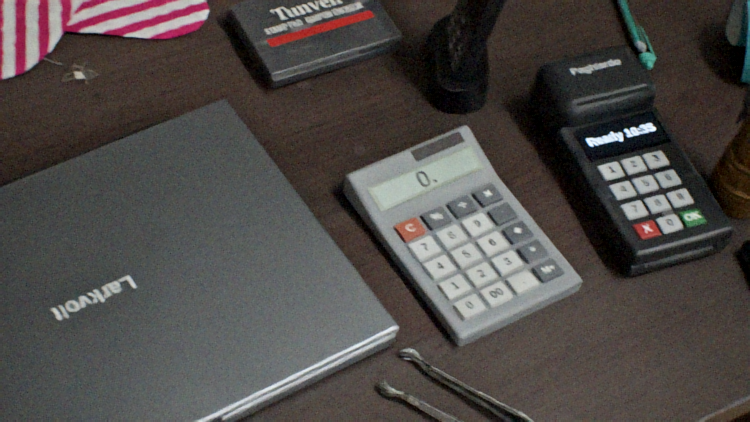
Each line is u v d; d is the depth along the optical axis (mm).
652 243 1205
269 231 1175
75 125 1242
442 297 1176
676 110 1324
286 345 1122
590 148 1249
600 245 1236
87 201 1172
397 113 1287
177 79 1280
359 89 1296
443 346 1167
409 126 1280
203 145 1213
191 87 1277
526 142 1285
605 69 1272
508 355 1169
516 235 1212
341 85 1296
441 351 1164
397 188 1220
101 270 1139
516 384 1156
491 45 1341
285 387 1115
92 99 1258
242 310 1134
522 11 1367
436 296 1176
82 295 1126
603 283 1216
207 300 1135
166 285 1138
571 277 1200
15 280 1126
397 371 1150
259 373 1107
